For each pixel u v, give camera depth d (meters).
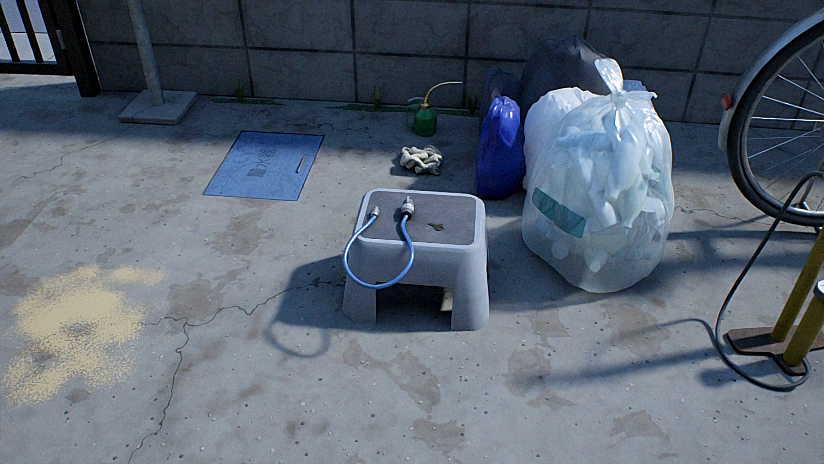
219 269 1.746
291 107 2.467
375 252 1.497
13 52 2.447
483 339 1.560
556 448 1.327
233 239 1.846
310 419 1.377
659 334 1.575
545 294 1.683
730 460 1.303
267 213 1.943
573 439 1.344
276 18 2.325
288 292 1.680
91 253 1.792
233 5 2.310
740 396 1.429
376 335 1.567
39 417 1.367
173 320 1.597
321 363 1.497
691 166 2.171
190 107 2.464
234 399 1.415
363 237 1.505
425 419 1.381
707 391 1.440
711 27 2.185
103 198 1.997
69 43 2.395
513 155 1.921
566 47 2.040
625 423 1.375
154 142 2.261
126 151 2.214
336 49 2.374
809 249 1.834
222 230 1.878
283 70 2.446
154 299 1.654
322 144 2.256
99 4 2.354
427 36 2.311
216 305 1.640
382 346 1.540
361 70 2.415
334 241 1.844
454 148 2.243
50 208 1.955
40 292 1.668
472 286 1.520
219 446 1.322
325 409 1.398
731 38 2.200
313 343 1.545
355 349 1.532
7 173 2.105
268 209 1.959
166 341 1.543
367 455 1.311
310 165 2.154
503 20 2.248
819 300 1.374
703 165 2.177
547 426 1.369
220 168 2.135
